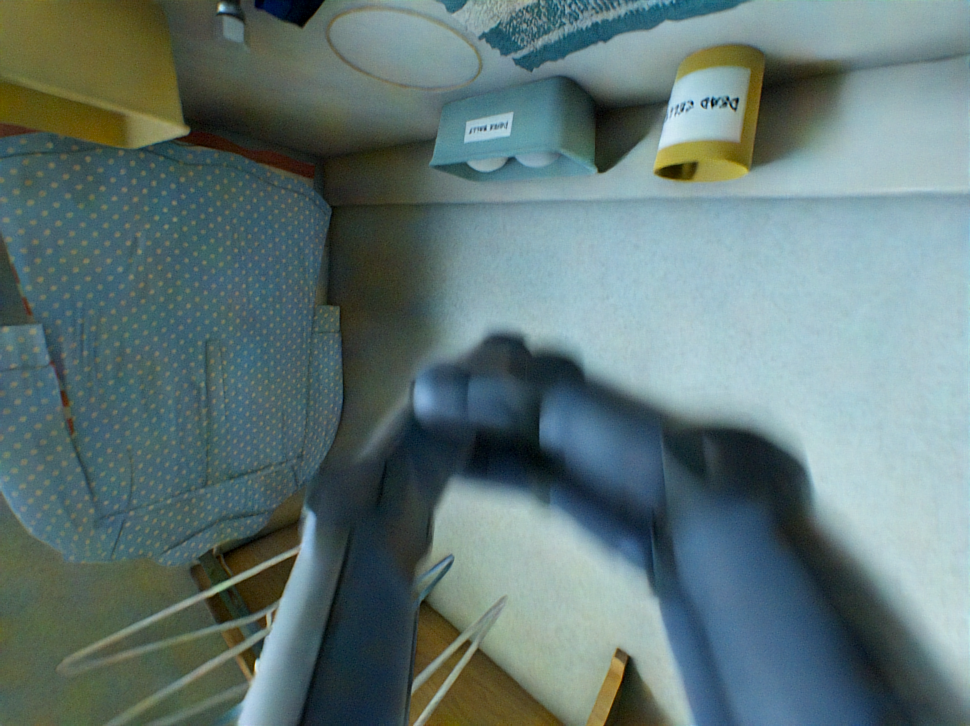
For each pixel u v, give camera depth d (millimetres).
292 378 728
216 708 938
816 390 378
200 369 604
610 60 354
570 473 69
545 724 604
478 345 89
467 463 78
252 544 905
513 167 534
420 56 383
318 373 765
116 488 561
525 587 634
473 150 461
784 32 290
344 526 55
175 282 560
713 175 383
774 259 389
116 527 570
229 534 691
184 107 610
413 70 414
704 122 321
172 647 833
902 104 310
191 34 385
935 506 333
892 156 317
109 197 486
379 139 677
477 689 644
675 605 52
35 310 469
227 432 655
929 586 340
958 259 312
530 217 563
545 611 613
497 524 660
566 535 575
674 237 445
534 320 575
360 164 773
